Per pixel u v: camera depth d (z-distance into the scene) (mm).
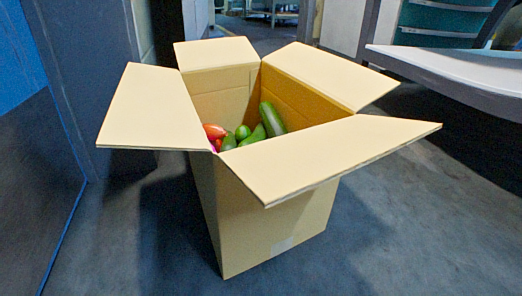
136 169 563
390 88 307
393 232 398
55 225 365
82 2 351
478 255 342
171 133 221
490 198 451
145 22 612
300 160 160
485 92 444
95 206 467
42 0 326
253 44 2105
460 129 737
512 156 591
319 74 396
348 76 363
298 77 413
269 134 481
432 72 565
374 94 306
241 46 571
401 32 1006
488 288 299
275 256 376
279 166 156
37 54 353
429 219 414
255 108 604
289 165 154
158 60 838
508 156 591
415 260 346
